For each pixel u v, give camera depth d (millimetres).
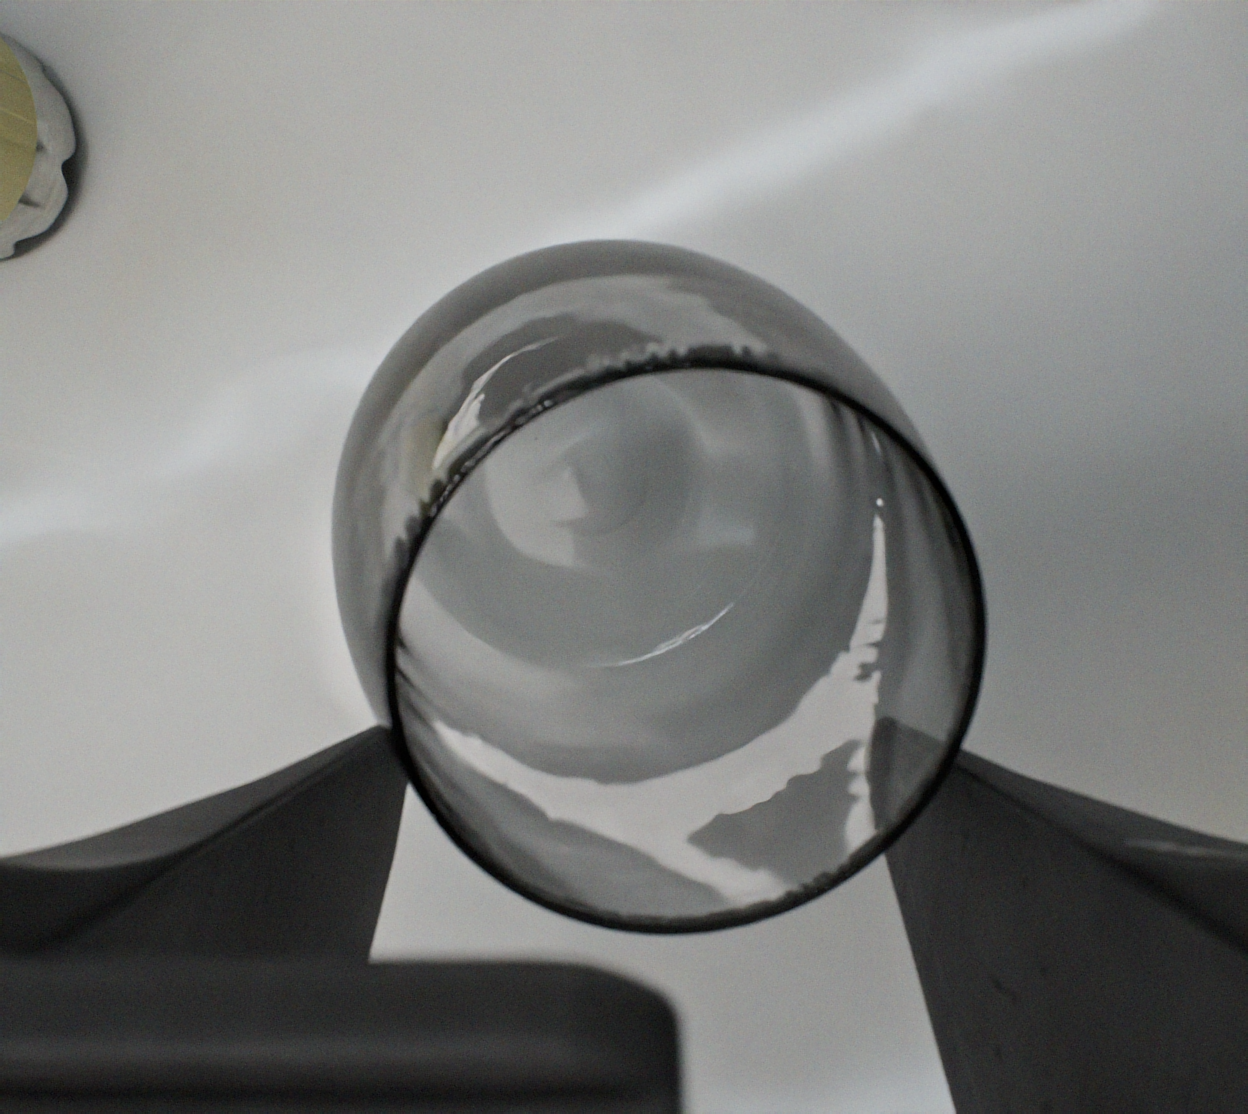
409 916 292
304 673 288
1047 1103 96
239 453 284
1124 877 80
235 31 272
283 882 106
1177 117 251
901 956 279
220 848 91
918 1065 282
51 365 287
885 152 258
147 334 283
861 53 257
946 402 263
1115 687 266
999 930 105
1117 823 93
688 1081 289
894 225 260
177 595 290
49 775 299
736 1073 287
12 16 278
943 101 256
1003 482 264
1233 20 247
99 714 296
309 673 288
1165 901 74
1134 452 260
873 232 261
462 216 271
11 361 288
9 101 246
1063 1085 92
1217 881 69
